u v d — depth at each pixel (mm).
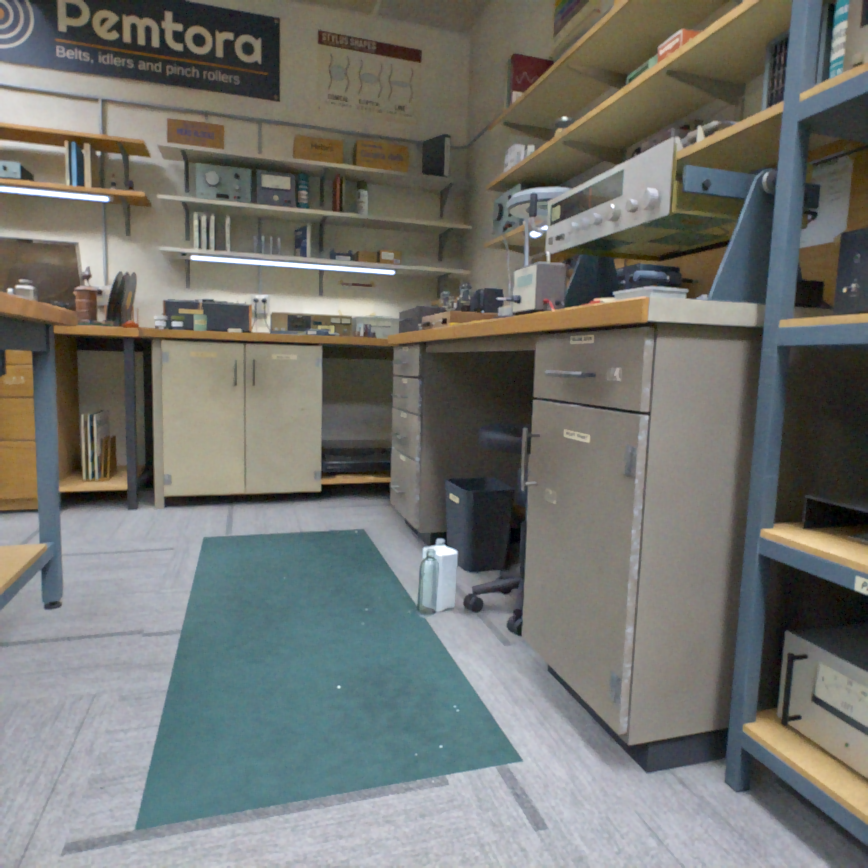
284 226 3568
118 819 978
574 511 1234
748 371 1079
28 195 3156
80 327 2722
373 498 3314
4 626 1648
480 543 2177
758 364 1084
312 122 3549
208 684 1383
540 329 1320
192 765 1108
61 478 2967
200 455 2950
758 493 1033
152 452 3414
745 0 1407
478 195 3637
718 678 1138
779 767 995
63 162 3212
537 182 2665
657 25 1884
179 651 1536
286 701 1324
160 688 1366
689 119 1908
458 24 3633
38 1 3095
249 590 1947
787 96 976
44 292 3253
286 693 1355
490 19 3452
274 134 3497
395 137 3677
